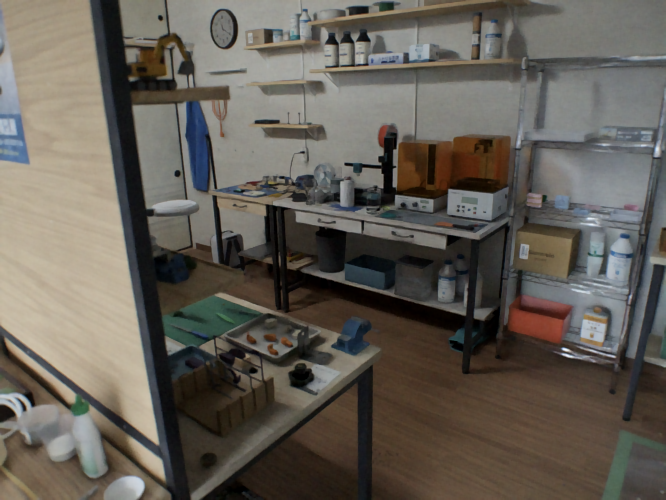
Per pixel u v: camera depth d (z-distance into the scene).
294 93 3.265
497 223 2.297
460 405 2.141
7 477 0.778
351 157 3.111
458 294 2.704
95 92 0.593
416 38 2.621
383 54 2.601
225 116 3.751
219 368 1.095
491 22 2.257
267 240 3.739
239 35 3.439
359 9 2.634
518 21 2.290
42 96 0.690
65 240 0.768
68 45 0.606
